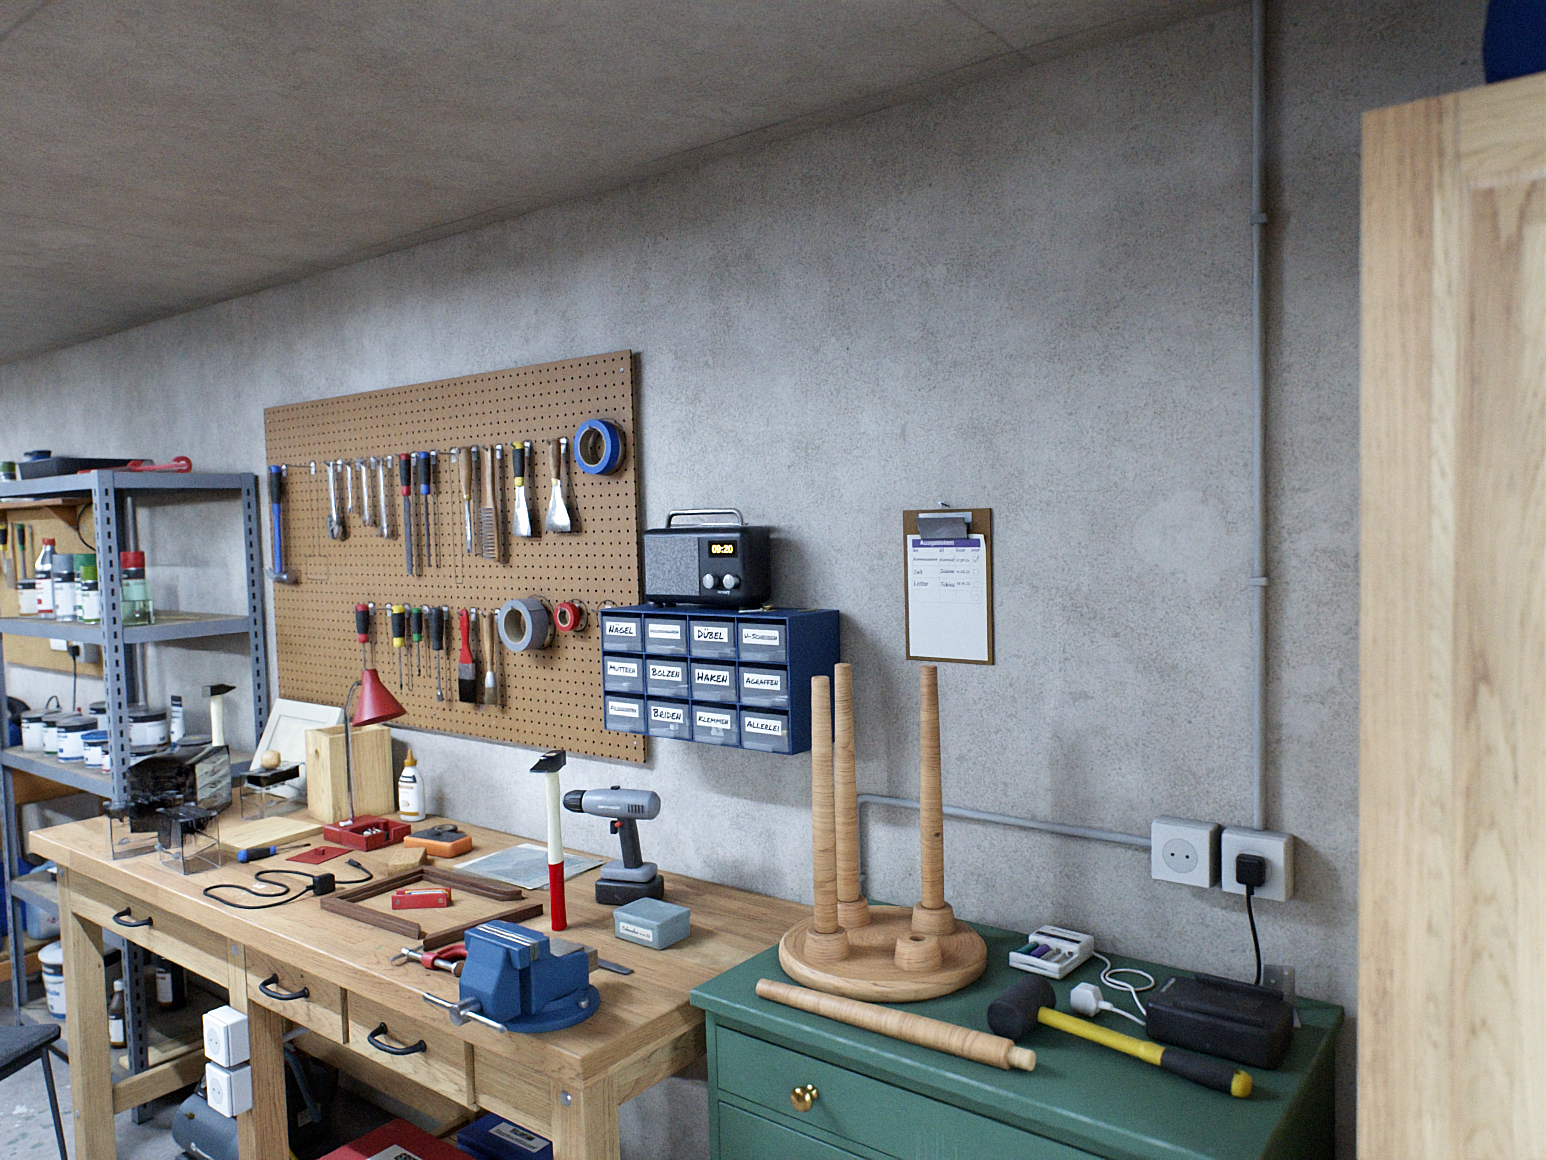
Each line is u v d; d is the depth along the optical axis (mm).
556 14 1495
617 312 2296
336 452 2935
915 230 1855
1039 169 1715
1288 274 1508
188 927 2298
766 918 1995
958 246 1809
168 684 3690
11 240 2558
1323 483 1497
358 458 2872
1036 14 1534
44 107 1771
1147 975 1607
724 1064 1603
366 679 2499
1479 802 917
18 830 4645
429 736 2799
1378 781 956
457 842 2419
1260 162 1503
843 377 1963
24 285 3019
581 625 2389
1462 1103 939
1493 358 890
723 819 2204
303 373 3055
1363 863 967
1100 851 1725
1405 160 914
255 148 1987
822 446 2000
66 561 3250
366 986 1815
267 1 1436
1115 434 1668
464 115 1854
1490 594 902
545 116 1869
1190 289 1588
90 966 2730
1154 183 1610
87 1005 2726
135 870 2381
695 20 1524
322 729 2805
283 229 2527
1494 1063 920
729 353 2119
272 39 1548
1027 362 1748
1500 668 900
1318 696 1518
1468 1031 933
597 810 2093
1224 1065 1299
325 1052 3044
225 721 3461
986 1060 1357
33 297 3173
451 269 2625
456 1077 1746
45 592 3315
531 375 2438
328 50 1588
